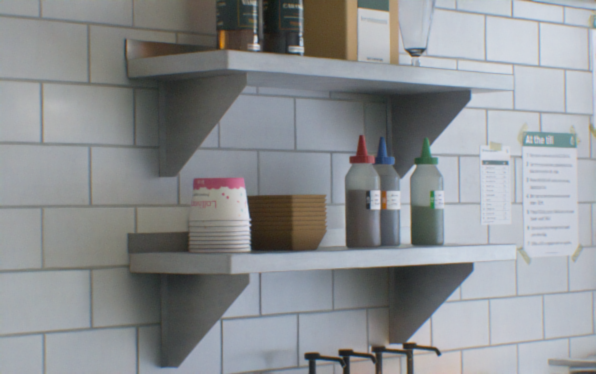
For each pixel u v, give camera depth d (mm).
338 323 3302
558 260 3864
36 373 2756
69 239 2814
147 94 2951
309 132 3255
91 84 2860
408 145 3399
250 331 3123
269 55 2824
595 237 3979
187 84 2936
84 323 2833
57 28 2807
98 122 2867
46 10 2791
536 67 3821
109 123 2885
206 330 2899
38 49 2777
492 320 3672
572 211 3908
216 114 2887
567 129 3904
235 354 3093
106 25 2887
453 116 3324
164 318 2959
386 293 3412
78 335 2823
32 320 2753
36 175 2767
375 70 3024
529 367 3770
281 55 2845
